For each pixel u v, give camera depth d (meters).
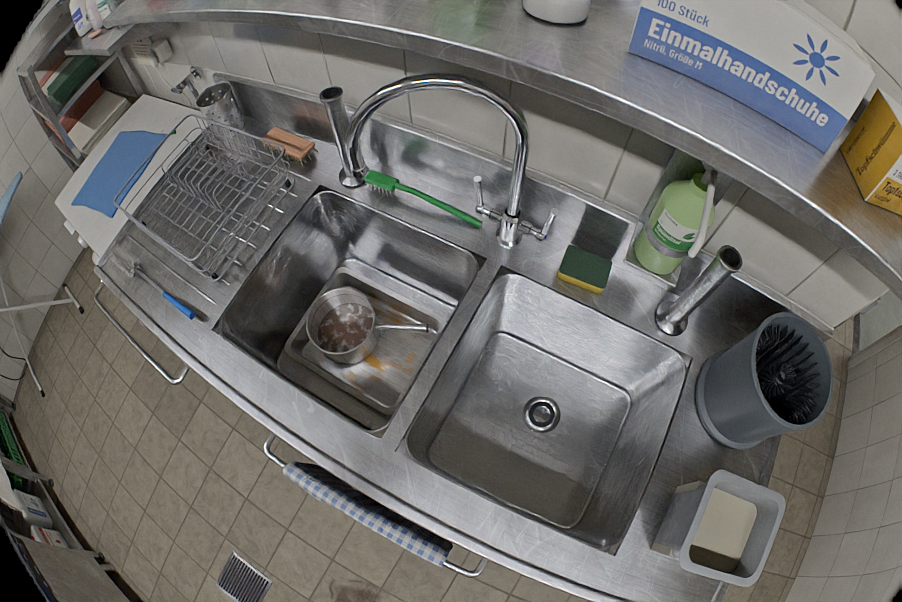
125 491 1.383
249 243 0.876
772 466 0.672
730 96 0.321
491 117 0.732
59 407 1.506
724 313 0.797
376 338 1.057
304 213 0.933
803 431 1.536
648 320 0.815
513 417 1.012
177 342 0.781
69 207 0.992
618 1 0.388
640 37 0.319
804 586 1.127
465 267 0.928
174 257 0.867
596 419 1.009
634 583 0.608
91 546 1.218
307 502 1.447
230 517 1.397
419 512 0.659
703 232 0.440
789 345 0.664
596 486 0.939
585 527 0.838
